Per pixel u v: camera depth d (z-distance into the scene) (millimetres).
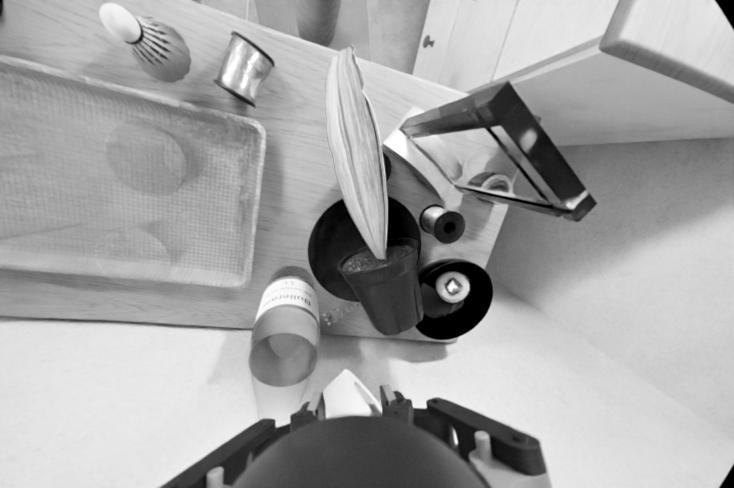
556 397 493
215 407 335
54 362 353
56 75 294
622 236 696
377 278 323
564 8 394
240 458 109
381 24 999
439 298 499
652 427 480
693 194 590
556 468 361
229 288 436
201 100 347
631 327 654
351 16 964
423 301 491
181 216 382
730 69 337
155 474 264
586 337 741
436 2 867
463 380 480
